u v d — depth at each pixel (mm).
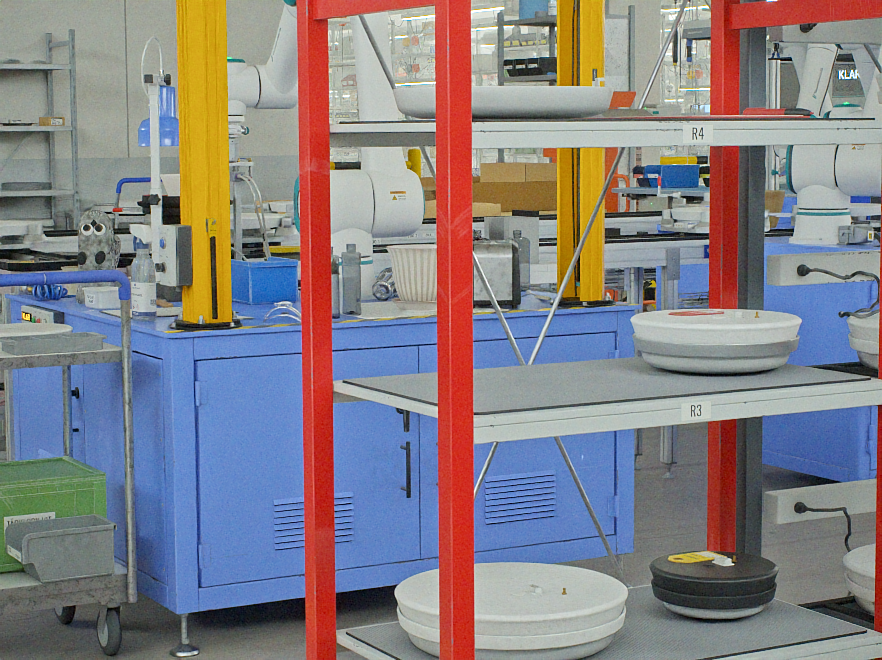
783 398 2726
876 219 8482
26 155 12388
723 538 3215
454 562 2480
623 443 5428
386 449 5060
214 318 4784
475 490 3012
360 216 5613
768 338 2828
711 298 3193
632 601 3055
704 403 2657
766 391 2717
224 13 4758
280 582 4943
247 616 5231
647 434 8306
